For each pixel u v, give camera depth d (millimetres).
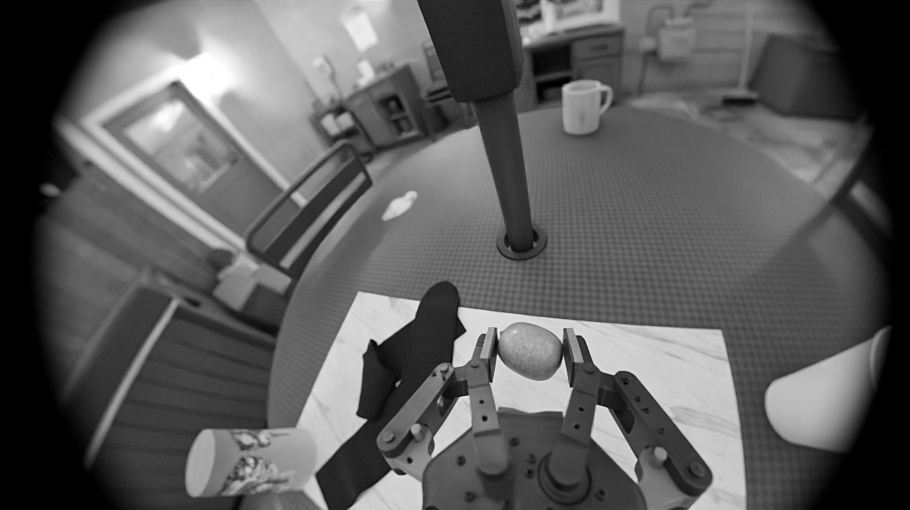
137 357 507
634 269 242
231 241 2007
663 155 331
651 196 292
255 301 1250
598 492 53
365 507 177
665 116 396
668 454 57
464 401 221
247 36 1764
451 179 498
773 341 140
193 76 1416
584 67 1571
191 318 706
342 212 612
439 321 284
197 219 1687
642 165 334
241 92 1883
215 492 123
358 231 502
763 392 124
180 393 630
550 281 272
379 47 2121
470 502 58
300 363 324
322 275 448
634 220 280
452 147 607
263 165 2261
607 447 155
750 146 272
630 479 55
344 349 312
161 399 561
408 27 1903
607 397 96
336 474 203
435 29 117
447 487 64
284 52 2212
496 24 108
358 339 315
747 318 162
